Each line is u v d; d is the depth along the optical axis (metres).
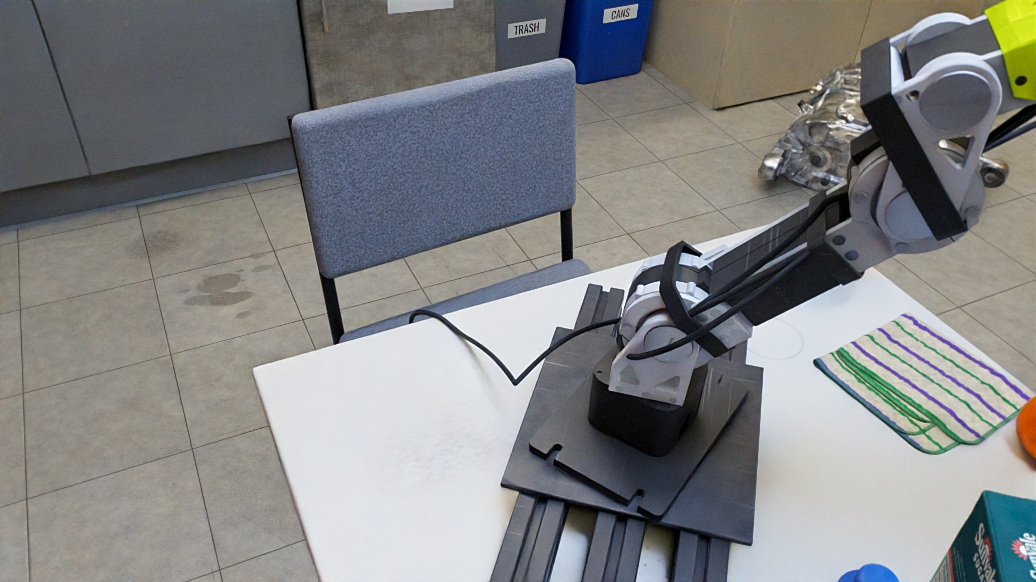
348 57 2.302
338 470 0.761
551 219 2.397
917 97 0.482
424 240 1.299
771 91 2.997
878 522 0.733
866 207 0.542
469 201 1.307
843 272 0.567
